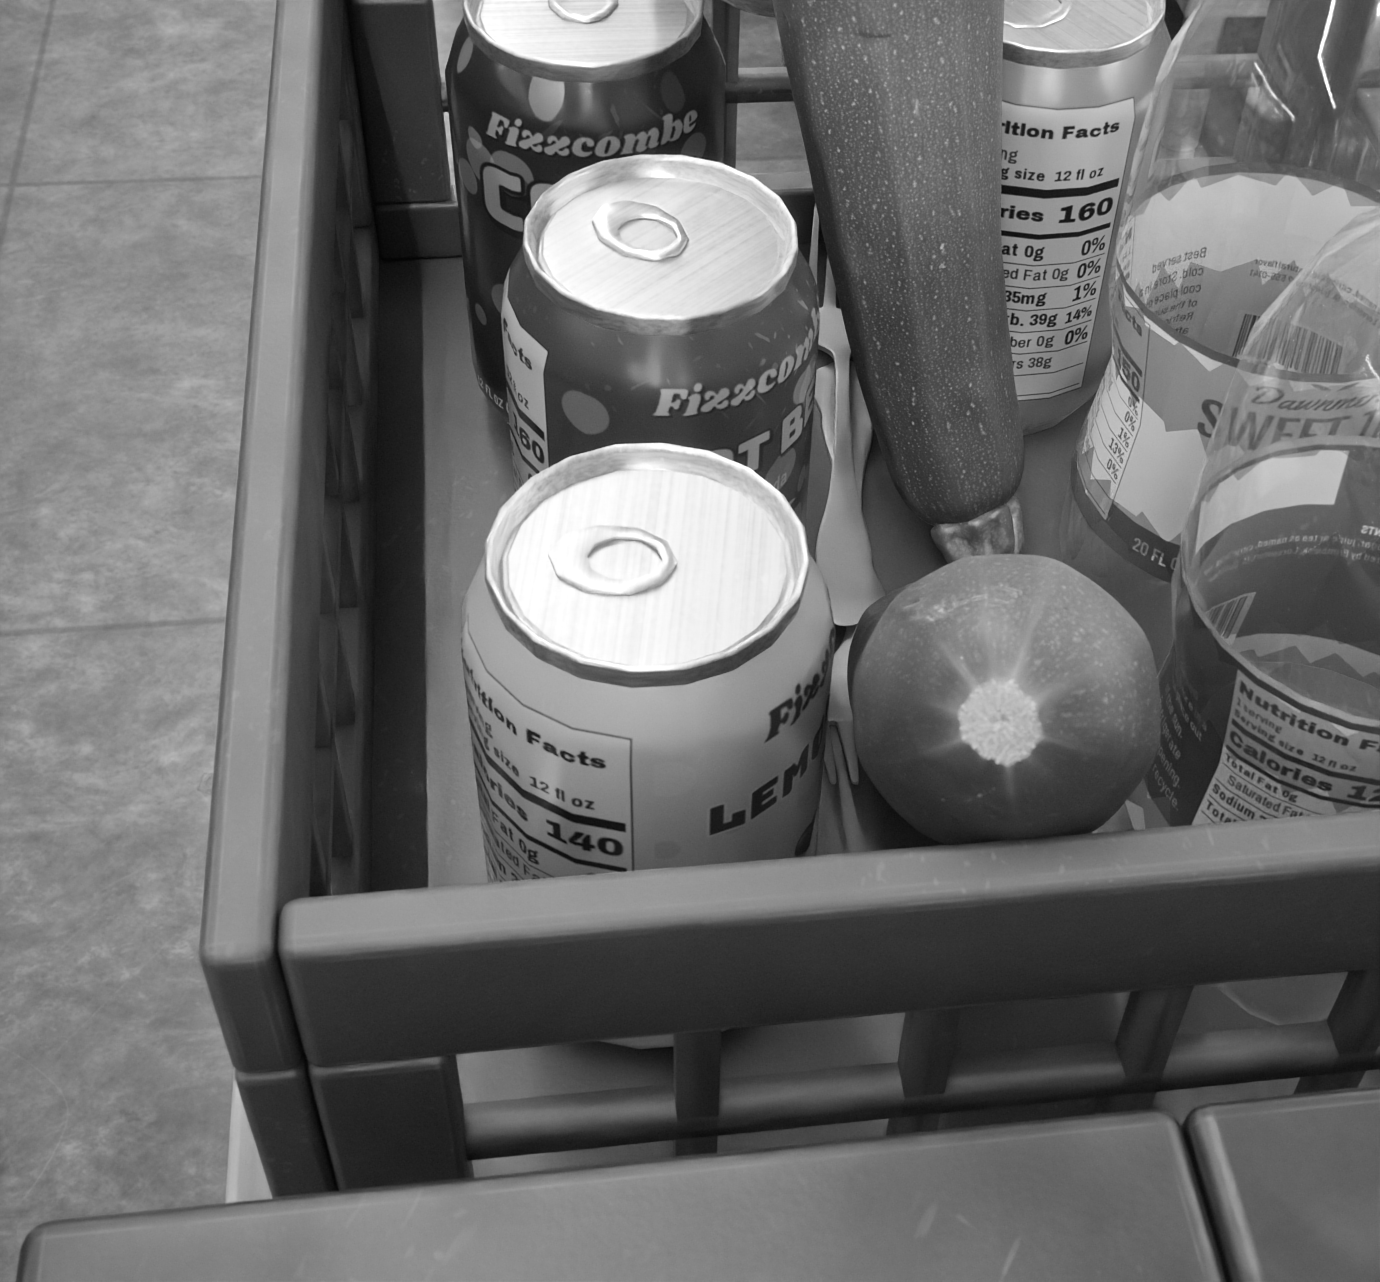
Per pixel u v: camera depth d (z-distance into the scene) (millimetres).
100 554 1646
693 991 308
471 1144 337
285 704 319
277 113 429
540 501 356
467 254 499
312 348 390
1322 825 312
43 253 1912
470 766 462
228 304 1875
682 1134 345
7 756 1499
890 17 414
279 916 294
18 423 1748
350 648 458
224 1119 1306
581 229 409
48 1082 1318
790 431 421
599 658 330
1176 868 305
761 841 363
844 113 430
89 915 1408
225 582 1632
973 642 300
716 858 358
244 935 288
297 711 330
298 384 371
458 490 524
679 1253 261
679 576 343
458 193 493
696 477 361
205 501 1695
